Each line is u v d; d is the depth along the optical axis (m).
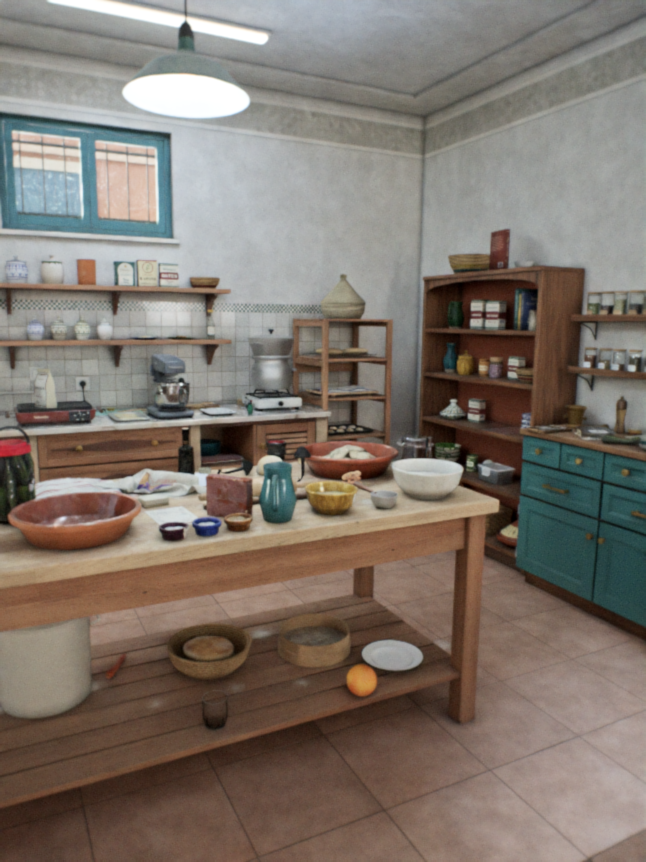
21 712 2.037
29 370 3.897
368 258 4.808
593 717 2.413
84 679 2.138
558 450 3.325
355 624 2.714
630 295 3.381
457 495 2.305
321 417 4.149
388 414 4.496
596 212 3.535
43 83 3.704
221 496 2.011
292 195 4.474
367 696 2.190
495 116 4.172
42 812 1.918
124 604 1.764
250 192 4.340
